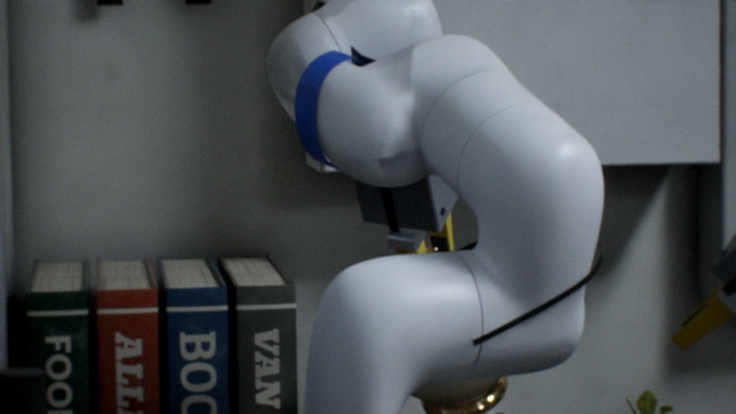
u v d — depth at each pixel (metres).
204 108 1.995
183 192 1.999
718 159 1.903
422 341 1.270
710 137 1.900
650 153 1.895
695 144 1.899
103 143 1.986
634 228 2.054
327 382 1.278
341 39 1.441
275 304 1.727
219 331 1.724
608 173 2.046
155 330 1.719
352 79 1.377
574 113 1.884
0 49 1.806
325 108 1.384
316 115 1.396
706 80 1.896
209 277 1.818
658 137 1.895
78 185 1.986
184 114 1.993
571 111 1.883
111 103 1.984
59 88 1.977
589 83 1.883
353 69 1.386
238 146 2.001
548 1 1.873
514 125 1.294
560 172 1.271
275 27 1.997
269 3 1.994
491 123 1.304
